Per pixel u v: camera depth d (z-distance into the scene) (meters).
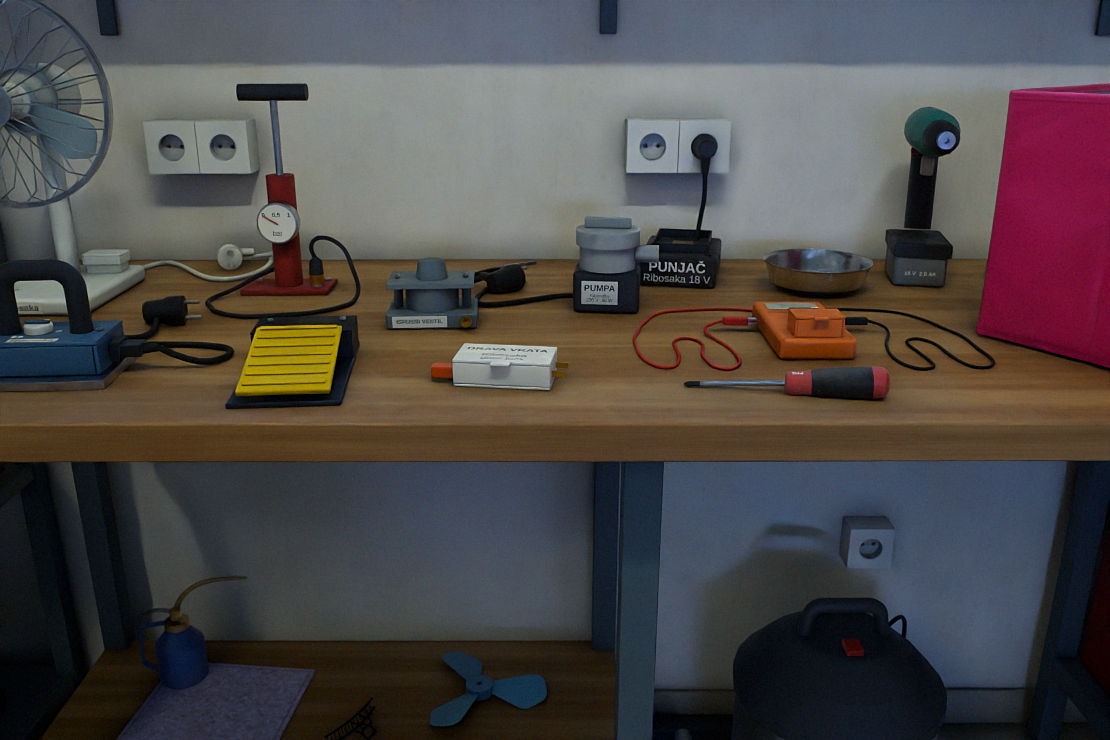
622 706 1.075
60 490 1.694
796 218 1.539
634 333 1.168
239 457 0.910
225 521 1.714
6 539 1.726
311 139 1.498
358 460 0.911
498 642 1.730
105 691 1.599
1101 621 1.719
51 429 0.900
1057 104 1.021
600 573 1.659
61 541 1.727
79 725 1.520
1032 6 1.435
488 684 1.586
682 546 1.732
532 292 1.354
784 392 0.976
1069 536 1.668
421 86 1.472
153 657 1.687
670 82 1.471
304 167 1.512
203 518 1.712
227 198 1.527
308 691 1.600
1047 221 1.054
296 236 1.338
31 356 0.985
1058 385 0.995
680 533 1.724
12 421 0.904
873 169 1.514
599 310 1.248
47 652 1.804
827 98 1.479
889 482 1.691
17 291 1.267
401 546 1.731
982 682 1.829
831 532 1.723
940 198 1.529
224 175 1.516
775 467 1.682
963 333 1.168
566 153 1.505
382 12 1.437
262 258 1.559
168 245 1.552
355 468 1.681
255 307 1.281
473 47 1.454
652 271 1.377
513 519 1.714
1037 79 1.470
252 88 1.271
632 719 1.081
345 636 1.793
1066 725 1.841
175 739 1.484
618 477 1.599
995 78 1.469
